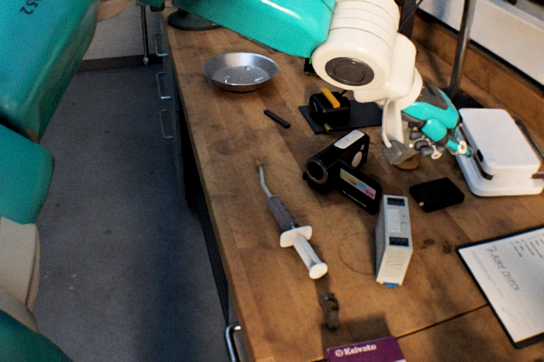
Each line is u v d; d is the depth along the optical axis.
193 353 1.295
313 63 0.335
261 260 0.533
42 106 0.210
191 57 1.063
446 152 0.726
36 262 0.161
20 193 0.166
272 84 0.945
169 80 1.734
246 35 0.337
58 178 2.060
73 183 2.033
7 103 0.179
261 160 0.715
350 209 0.612
